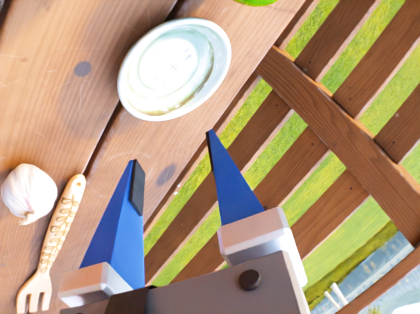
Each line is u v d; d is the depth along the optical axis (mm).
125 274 128
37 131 269
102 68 262
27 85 234
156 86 294
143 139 347
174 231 1249
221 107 375
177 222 1240
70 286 112
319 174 2960
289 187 951
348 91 846
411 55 2310
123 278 125
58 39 223
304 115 901
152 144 360
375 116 2736
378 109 2667
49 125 272
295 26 957
